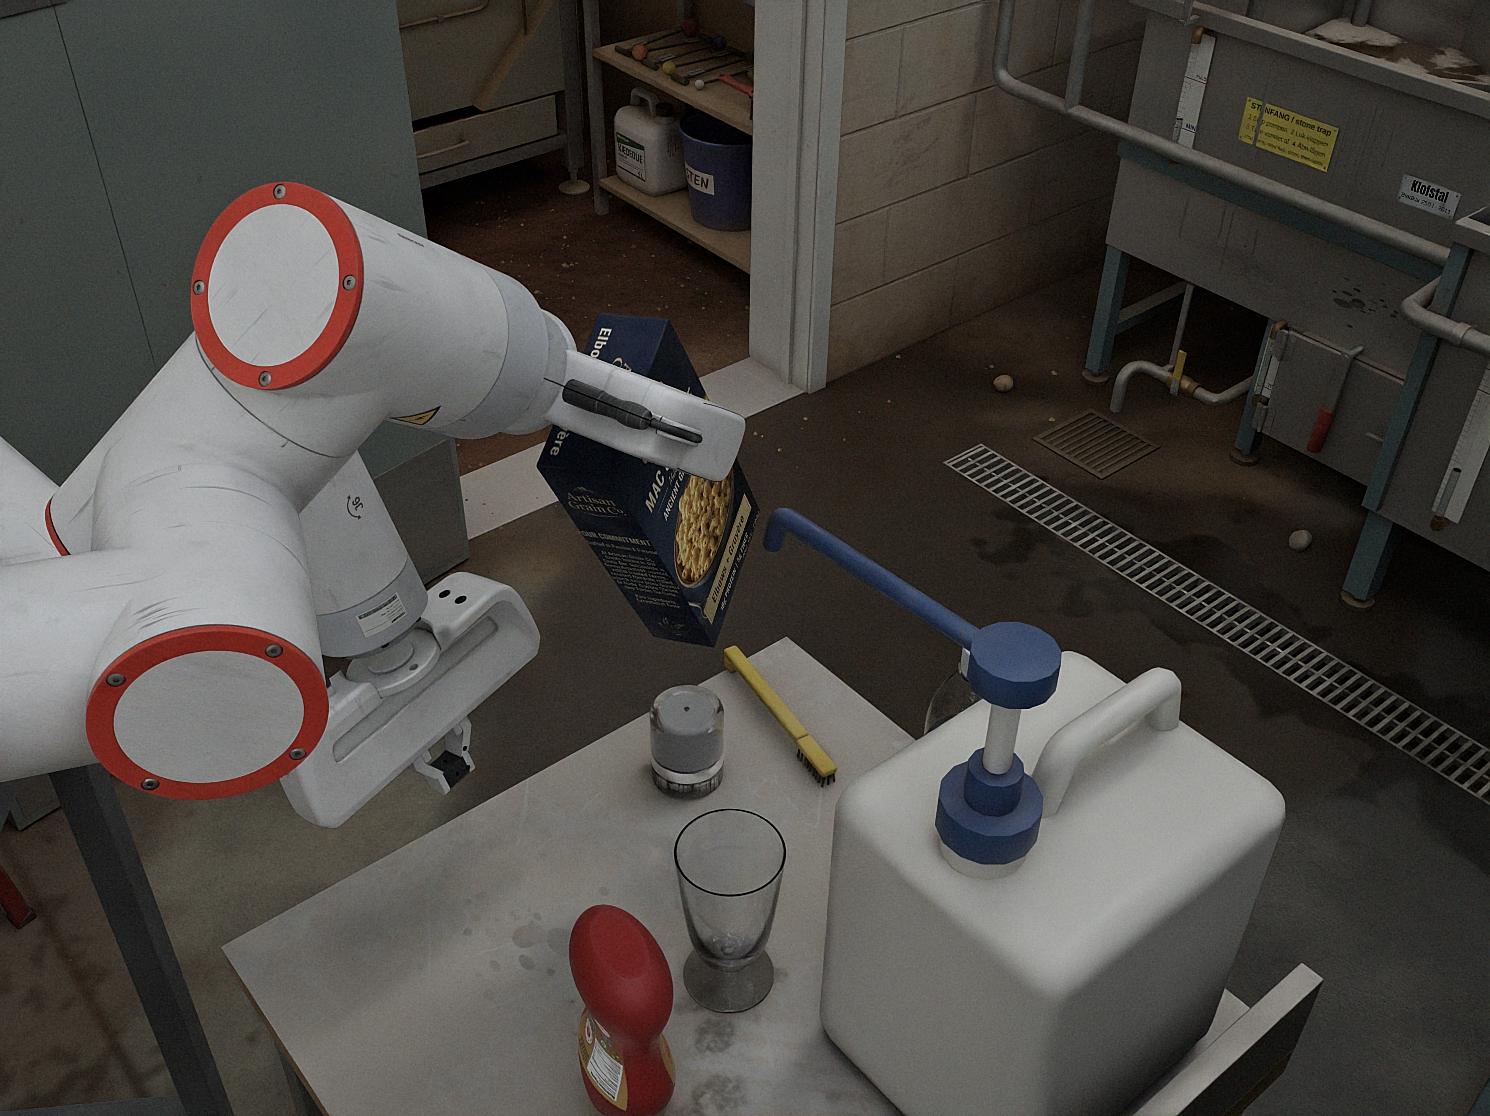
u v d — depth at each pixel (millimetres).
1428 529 2621
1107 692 966
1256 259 2973
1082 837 868
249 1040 2062
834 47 2917
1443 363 2475
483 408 641
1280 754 2524
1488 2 3132
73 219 1984
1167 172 3034
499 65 3928
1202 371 3509
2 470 851
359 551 887
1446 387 2488
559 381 701
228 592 509
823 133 3015
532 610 2790
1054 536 2995
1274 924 2244
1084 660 993
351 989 1080
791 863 1177
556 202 4178
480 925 1126
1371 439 2858
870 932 925
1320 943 2218
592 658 2687
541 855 1180
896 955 910
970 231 3512
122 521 545
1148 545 2976
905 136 3198
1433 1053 2076
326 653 923
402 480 2664
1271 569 2921
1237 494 3119
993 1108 890
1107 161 3732
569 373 690
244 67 2083
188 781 526
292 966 1095
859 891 915
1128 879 844
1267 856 914
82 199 1982
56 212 1962
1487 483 2499
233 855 2319
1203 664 2699
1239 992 2147
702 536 886
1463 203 2601
